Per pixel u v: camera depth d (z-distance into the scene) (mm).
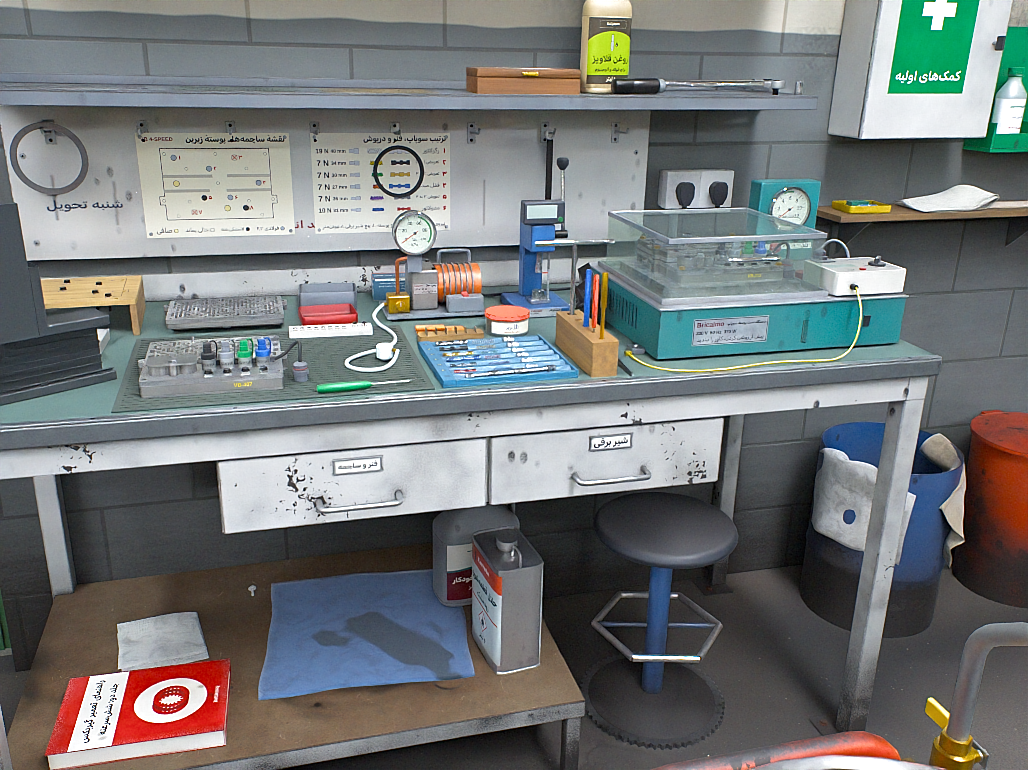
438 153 2032
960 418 2710
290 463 1490
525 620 1855
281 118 1927
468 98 1802
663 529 1961
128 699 1739
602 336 1594
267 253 2041
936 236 2480
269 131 1929
